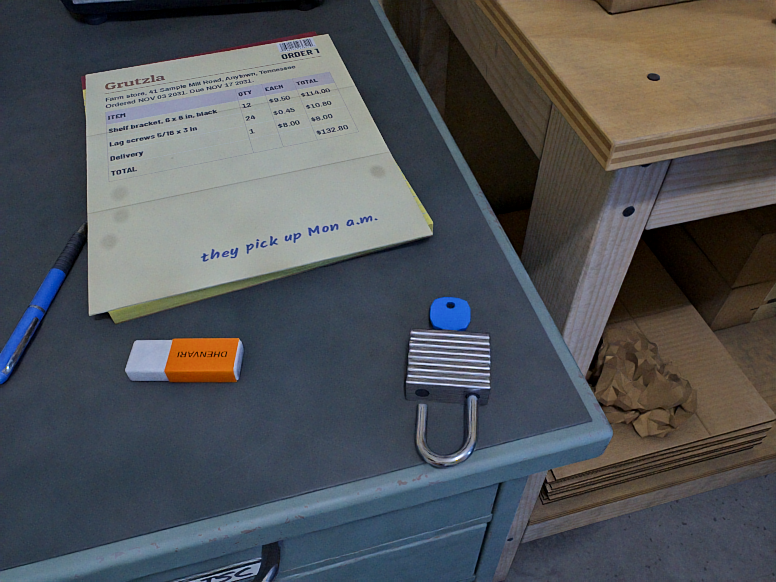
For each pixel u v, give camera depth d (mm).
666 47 383
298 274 416
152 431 343
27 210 460
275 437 339
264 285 410
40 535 307
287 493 319
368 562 478
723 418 829
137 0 615
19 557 300
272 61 565
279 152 479
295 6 656
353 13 649
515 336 381
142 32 629
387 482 323
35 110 543
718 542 1034
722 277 944
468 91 957
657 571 1006
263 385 361
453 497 427
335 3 664
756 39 388
